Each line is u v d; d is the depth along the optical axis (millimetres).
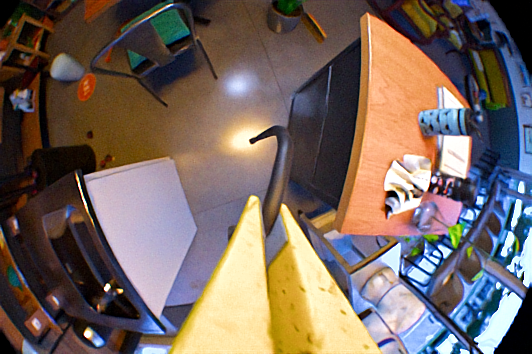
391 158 366
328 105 612
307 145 784
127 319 453
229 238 134
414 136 362
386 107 341
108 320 453
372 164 363
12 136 588
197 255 1363
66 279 404
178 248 904
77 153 929
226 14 1024
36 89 677
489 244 688
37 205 339
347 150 467
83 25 812
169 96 1124
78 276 460
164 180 976
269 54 1124
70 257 457
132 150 1168
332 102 581
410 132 358
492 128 1393
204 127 1190
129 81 1061
